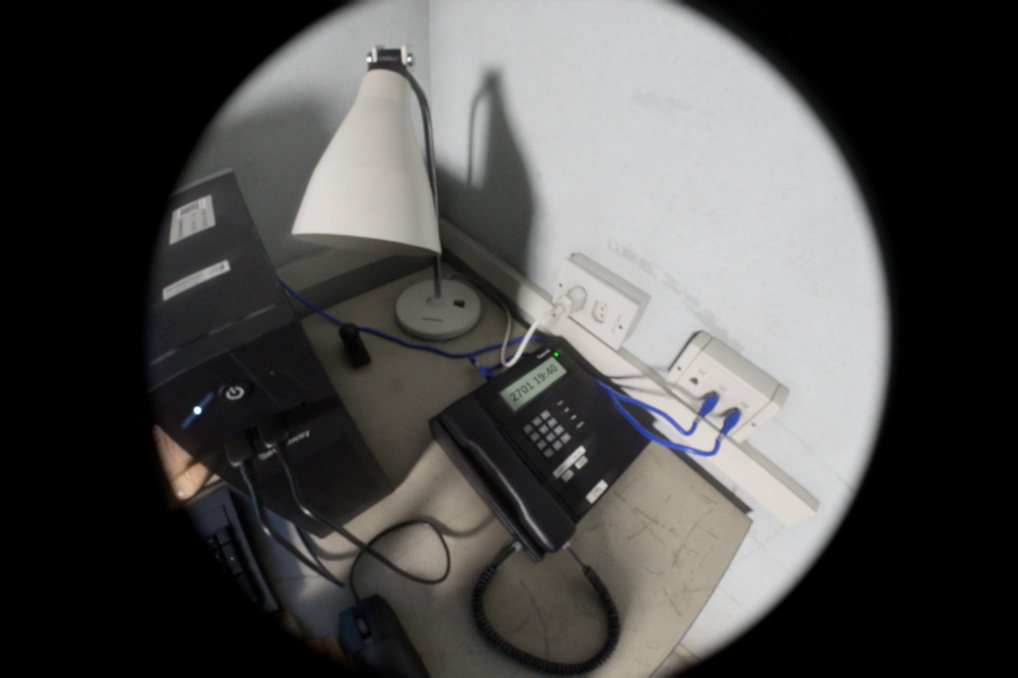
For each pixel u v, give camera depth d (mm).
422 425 438
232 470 189
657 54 255
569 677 264
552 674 265
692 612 308
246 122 361
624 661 275
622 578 332
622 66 283
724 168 265
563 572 334
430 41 452
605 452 402
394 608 294
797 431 313
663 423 463
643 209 342
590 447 402
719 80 231
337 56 386
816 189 217
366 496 332
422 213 251
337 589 298
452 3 383
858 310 227
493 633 281
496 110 428
